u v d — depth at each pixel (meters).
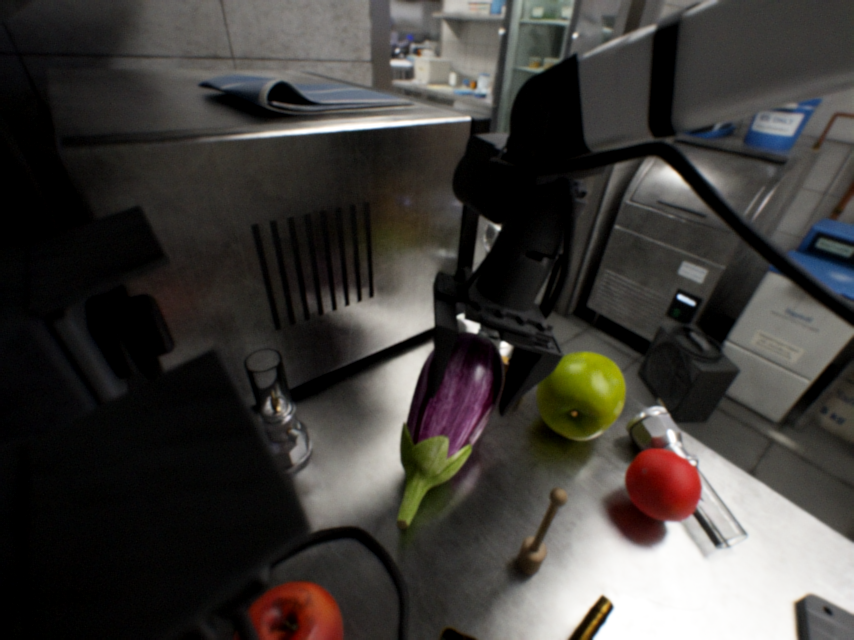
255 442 0.115
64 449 0.120
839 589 0.336
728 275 1.686
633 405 0.494
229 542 0.095
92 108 0.345
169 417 0.125
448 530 0.356
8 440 0.190
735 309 2.136
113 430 0.123
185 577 0.091
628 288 1.924
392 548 0.341
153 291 0.319
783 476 1.479
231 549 0.094
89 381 0.206
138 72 0.567
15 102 0.602
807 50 0.164
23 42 0.579
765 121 1.574
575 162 0.250
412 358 0.540
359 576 0.322
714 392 1.559
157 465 0.113
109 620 0.086
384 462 0.408
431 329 0.596
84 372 0.202
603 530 0.364
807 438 1.634
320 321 0.441
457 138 0.435
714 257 1.591
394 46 7.517
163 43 0.672
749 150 1.584
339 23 0.823
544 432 0.452
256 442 0.115
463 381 0.371
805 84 0.169
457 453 0.366
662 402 1.705
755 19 0.174
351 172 0.377
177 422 0.123
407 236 0.460
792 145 1.596
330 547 0.338
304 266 0.394
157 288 0.320
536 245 0.319
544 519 0.293
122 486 0.109
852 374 1.579
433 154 0.426
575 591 0.322
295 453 0.386
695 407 1.605
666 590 0.327
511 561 0.338
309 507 0.365
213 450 0.114
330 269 0.415
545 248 0.320
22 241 0.416
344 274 0.429
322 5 0.789
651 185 1.722
